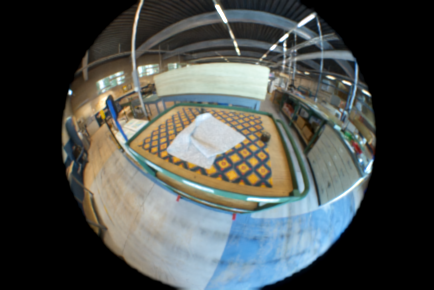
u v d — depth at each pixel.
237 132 0.400
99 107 2.270
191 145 0.336
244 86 0.986
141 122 1.052
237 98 1.155
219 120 0.492
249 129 0.426
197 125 0.446
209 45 5.598
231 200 0.447
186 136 0.349
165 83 1.198
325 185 0.505
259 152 0.311
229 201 0.443
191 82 1.116
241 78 0.931
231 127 0.438
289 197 0.149
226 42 5.192
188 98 1.390
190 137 0.341
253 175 0.241
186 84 1.151
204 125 0.445
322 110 1.173
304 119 1.600
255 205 0.407
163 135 0.390
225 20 1.563
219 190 0.189
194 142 0.322
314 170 0.868
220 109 0.619
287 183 0.203
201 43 5.581
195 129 0.419
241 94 1.064
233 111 0.594
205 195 0.473
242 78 0.928
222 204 0.429
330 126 0.620
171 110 0.642
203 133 0.394
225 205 0.423
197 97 1.300
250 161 0.282
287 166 0.252
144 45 2.593
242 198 0.195
